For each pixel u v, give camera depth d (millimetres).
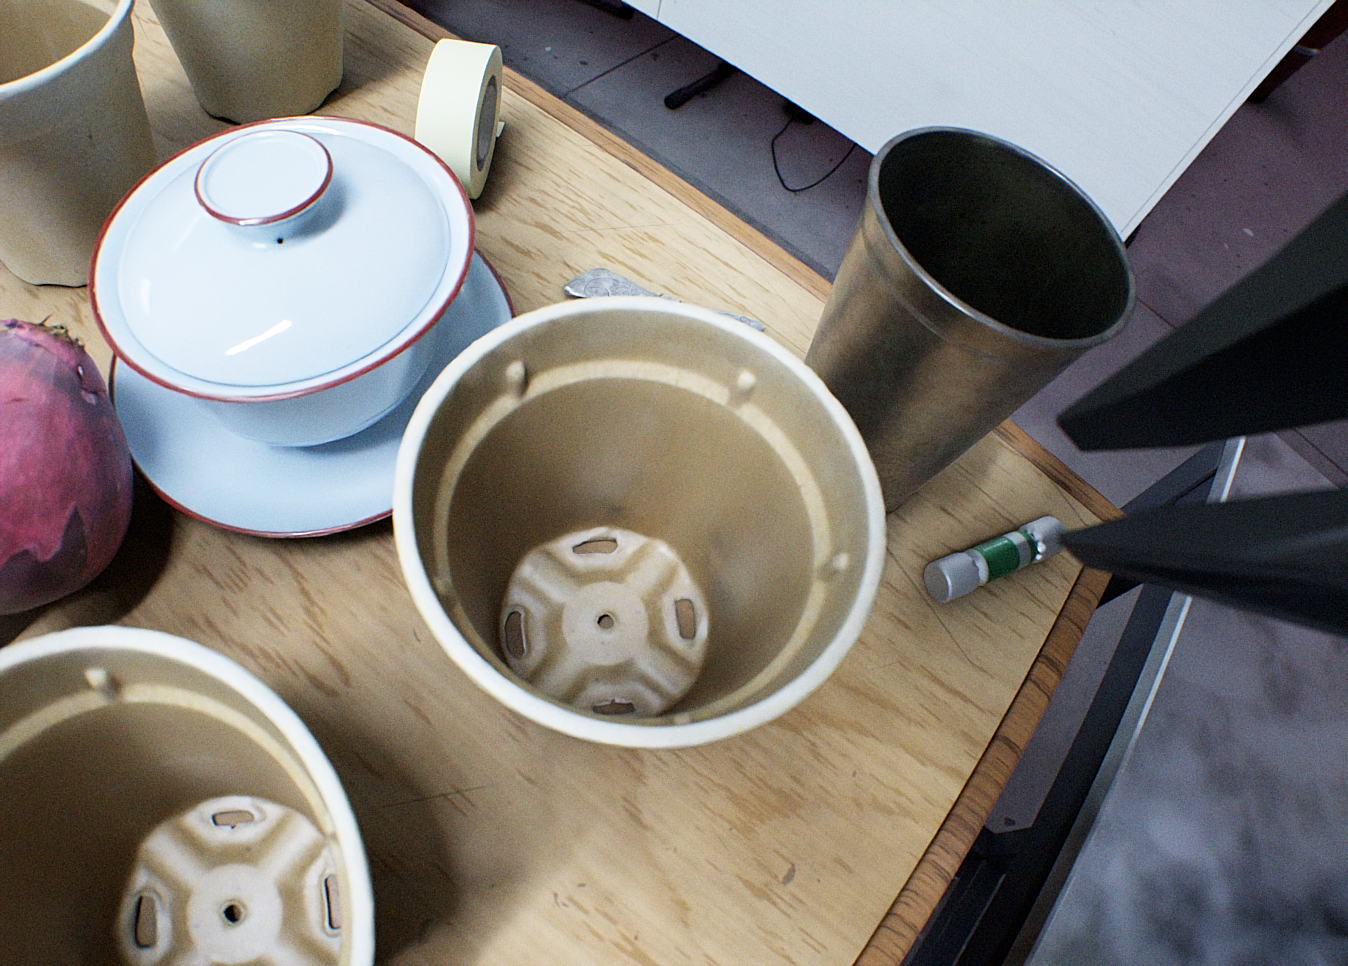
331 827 124
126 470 188
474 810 198
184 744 154
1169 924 255
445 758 203
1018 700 240
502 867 193
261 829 185
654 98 1718
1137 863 263
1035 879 280
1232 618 320
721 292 289
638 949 190
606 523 236
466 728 207
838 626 149
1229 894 263
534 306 272
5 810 130
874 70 1132
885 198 197
